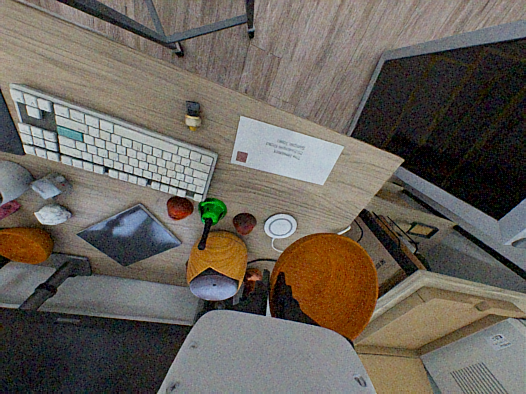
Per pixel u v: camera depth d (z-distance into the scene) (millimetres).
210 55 876
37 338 312
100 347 329
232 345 89
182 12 790
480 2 815
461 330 550
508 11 836
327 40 865
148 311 571
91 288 568
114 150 341
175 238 508
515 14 843
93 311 526
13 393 263
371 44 880
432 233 936
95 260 553
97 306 538
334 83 965
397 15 827
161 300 608
